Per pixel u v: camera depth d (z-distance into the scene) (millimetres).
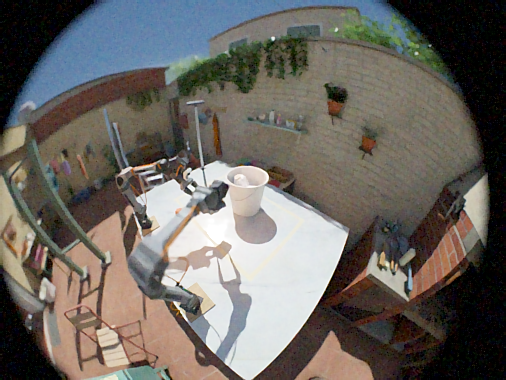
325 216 966
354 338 721
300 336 918
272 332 431
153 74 2677
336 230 856
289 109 1248
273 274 655
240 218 959
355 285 729
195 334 956
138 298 1141
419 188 534
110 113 2375
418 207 577
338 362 561
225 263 706
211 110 2124
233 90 1605
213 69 1535
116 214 2194
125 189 642
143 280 223
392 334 472
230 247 784
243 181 922
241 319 485
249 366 311
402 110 420
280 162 1702
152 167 621
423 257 385
